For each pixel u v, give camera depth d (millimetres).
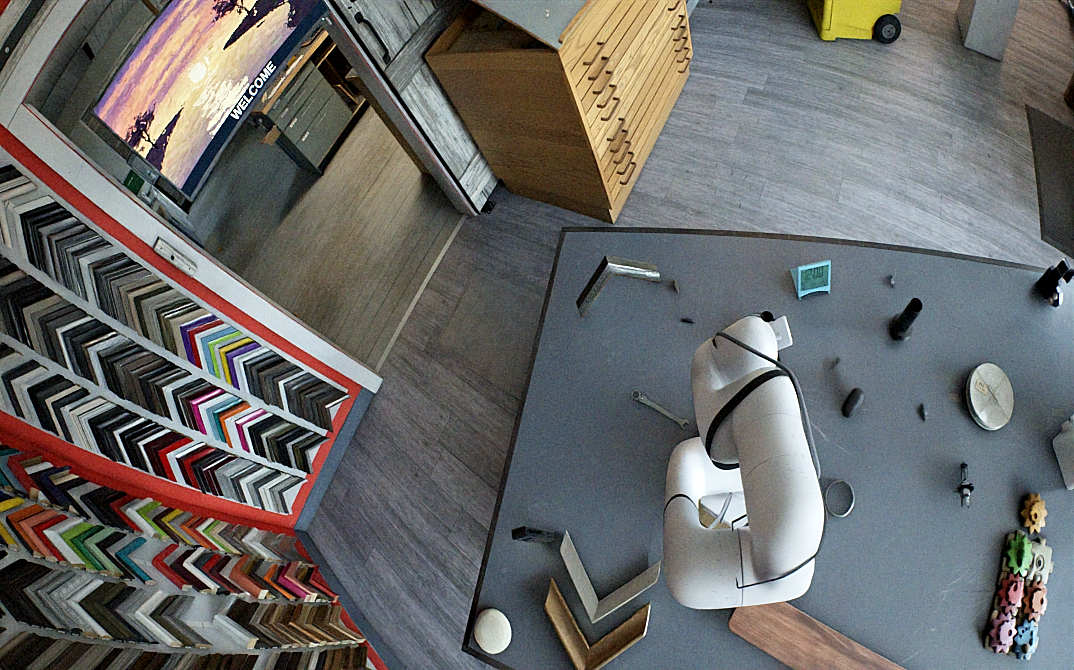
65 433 996
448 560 1887
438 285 2570
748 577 379
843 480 720
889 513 655
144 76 882
